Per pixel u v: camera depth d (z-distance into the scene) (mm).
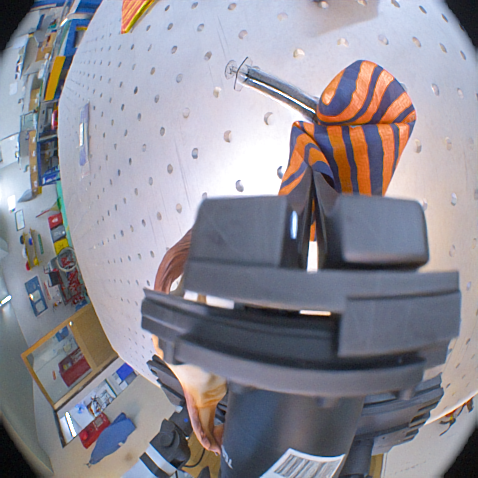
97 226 442
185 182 249
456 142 78
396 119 103
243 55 166
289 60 148
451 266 111
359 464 128
